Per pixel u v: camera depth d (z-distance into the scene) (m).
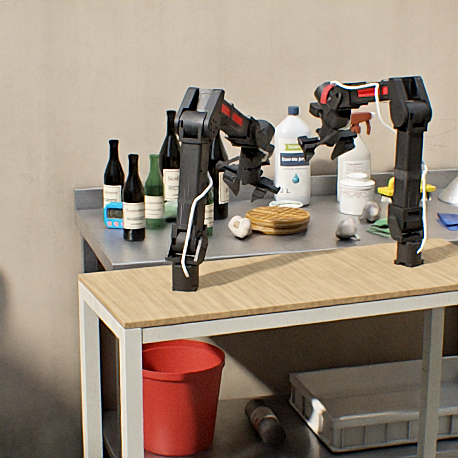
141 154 3.691
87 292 2.917
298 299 2.798
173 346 3.689
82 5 3.539
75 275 3.724
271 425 3.565
